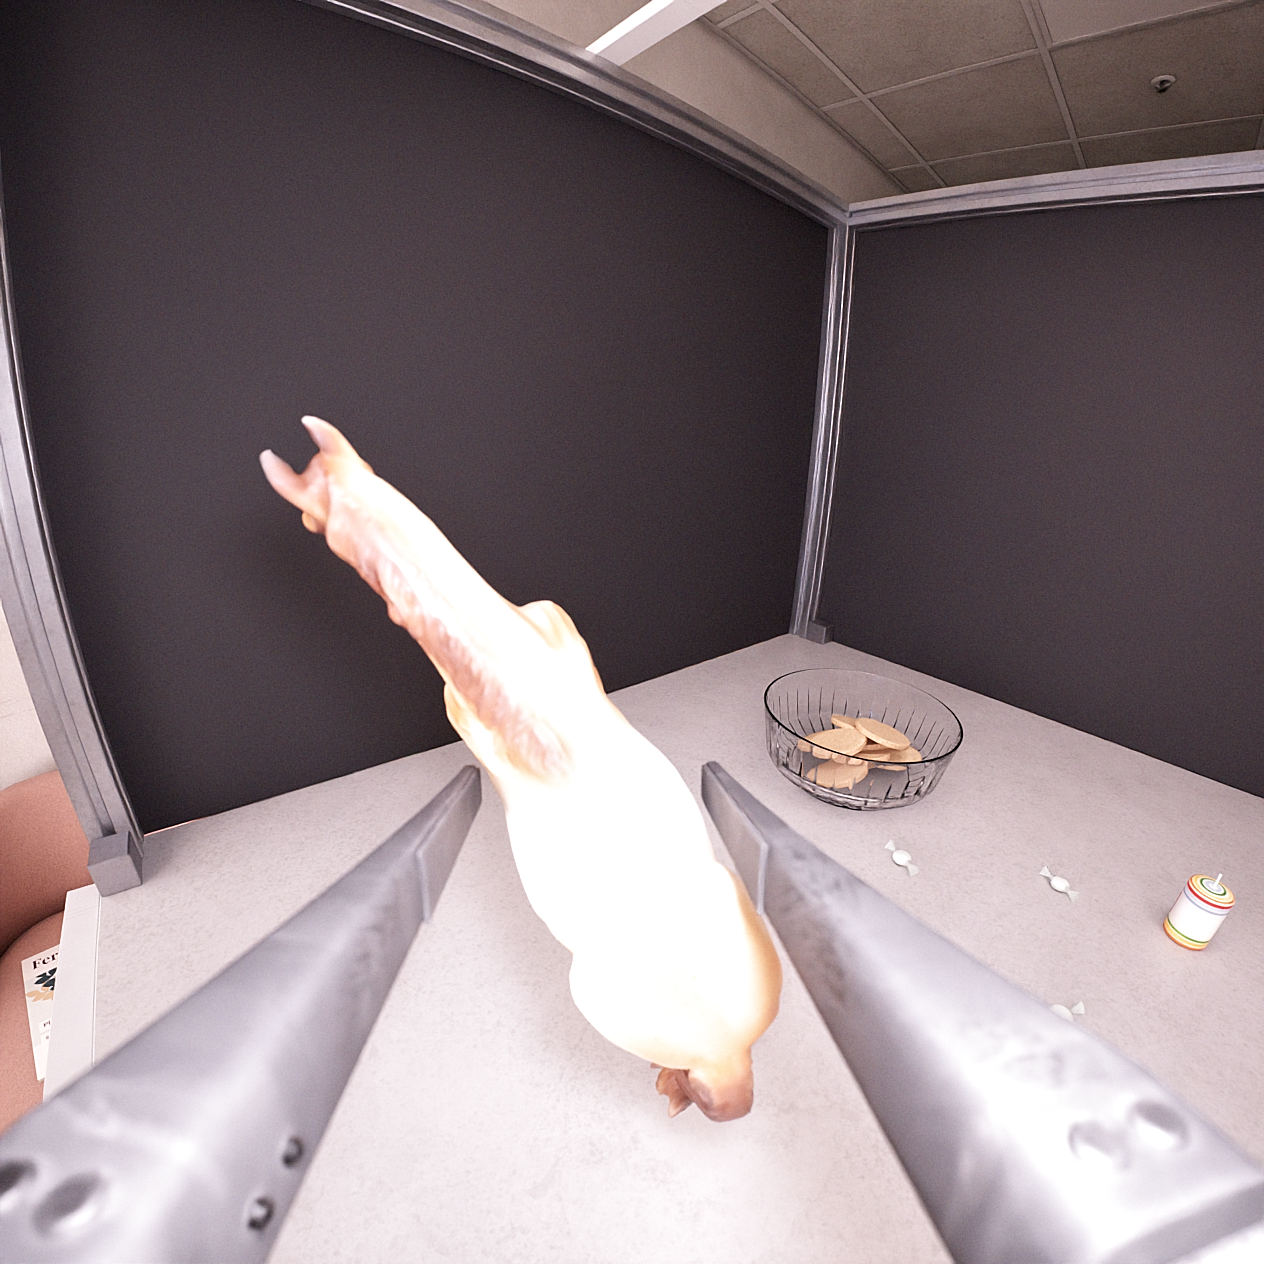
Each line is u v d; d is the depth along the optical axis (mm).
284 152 380
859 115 1720
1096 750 701
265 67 345
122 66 286
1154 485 627
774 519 982
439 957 389
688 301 719
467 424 579
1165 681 656
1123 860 487
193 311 381
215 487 436
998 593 828
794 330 878
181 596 440
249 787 525
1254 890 426
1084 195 573
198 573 446
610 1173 254
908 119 1689
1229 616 583
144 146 315
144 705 439
